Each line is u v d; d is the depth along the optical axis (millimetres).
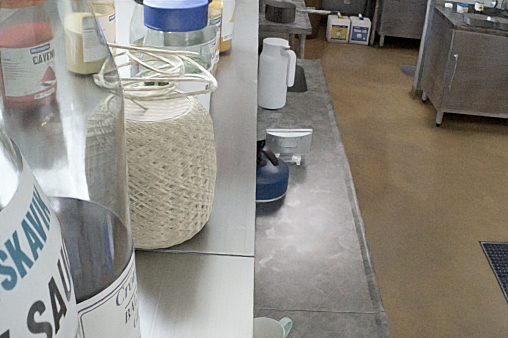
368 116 4707
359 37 6358
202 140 366
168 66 385
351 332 1394
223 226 418
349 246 1698
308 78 2849
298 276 1569
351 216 1834
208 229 414
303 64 3021
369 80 5429
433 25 4677
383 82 5415
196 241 401
